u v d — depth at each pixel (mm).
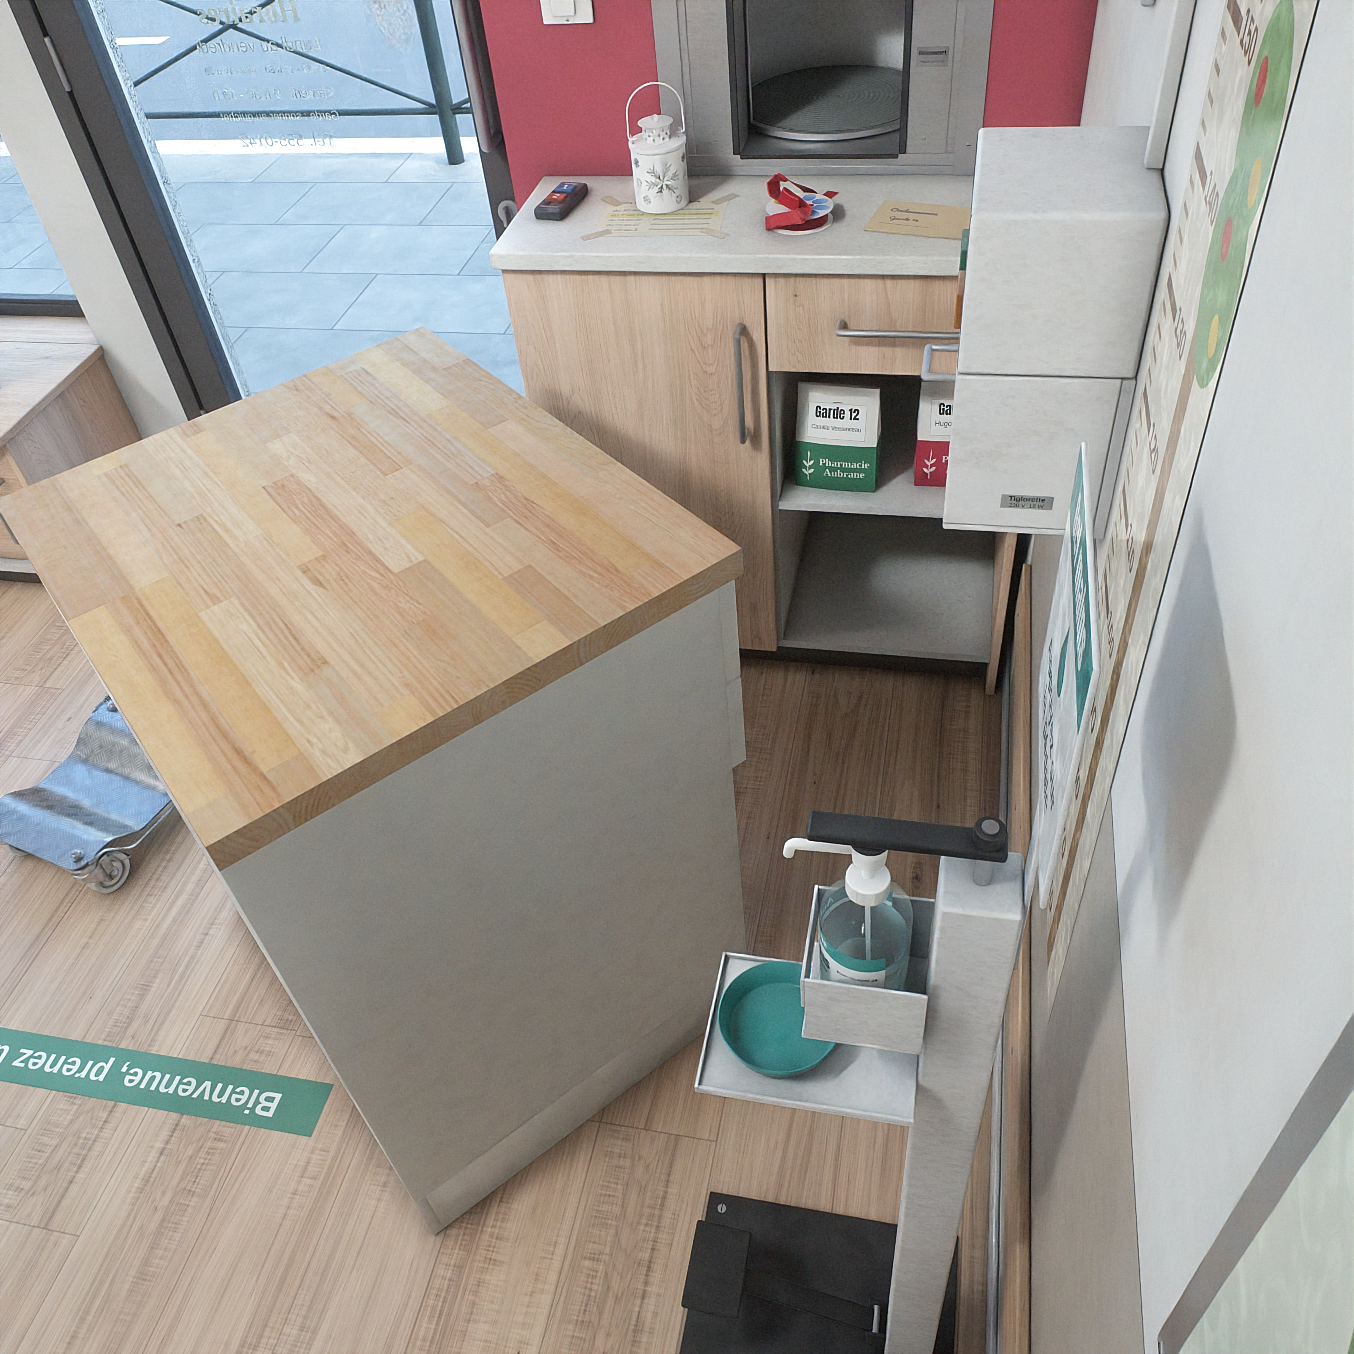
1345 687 465
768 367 2004
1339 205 527
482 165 2353
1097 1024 968
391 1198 1782
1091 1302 885
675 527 1380
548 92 2025
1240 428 670
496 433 1561
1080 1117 1012
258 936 1192
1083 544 648
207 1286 1712
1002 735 2302
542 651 1244
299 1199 1793
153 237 2628
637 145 1917
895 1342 1506
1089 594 608
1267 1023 526
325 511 1464
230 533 1448
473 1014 1499
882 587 2531
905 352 1911
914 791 2260
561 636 1258
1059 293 1021
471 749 1241
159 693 1248
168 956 2133
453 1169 1671
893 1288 1380
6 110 2481
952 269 1779
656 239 1900
